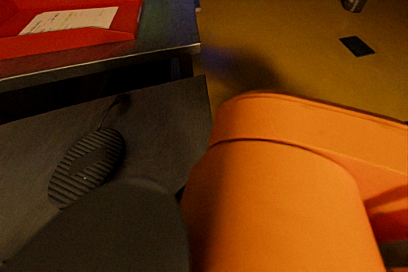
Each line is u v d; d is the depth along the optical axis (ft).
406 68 5.546
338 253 0.169
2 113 2.132
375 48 6.113
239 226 0.177
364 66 5.434
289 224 0.173
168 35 1.685
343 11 7.806
